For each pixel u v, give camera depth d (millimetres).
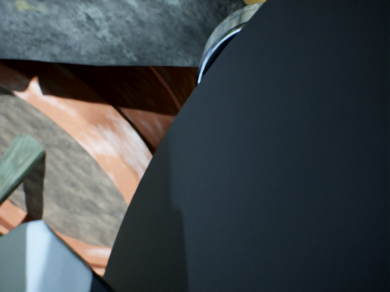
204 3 677
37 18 801
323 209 77
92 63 808
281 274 75
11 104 1640
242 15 164
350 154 81
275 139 99
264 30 138
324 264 70
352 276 65
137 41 751
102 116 1495
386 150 76
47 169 1744
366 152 78
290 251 76
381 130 79
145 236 126
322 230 74
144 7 716
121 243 148
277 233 81
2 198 1649
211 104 137
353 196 74
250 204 92
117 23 748
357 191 74
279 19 135
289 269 74
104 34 767
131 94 1572
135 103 1572
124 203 1679
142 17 726
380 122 81
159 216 124
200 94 150
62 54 820
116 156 1498
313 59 108
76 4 758
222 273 86
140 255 122
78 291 67
